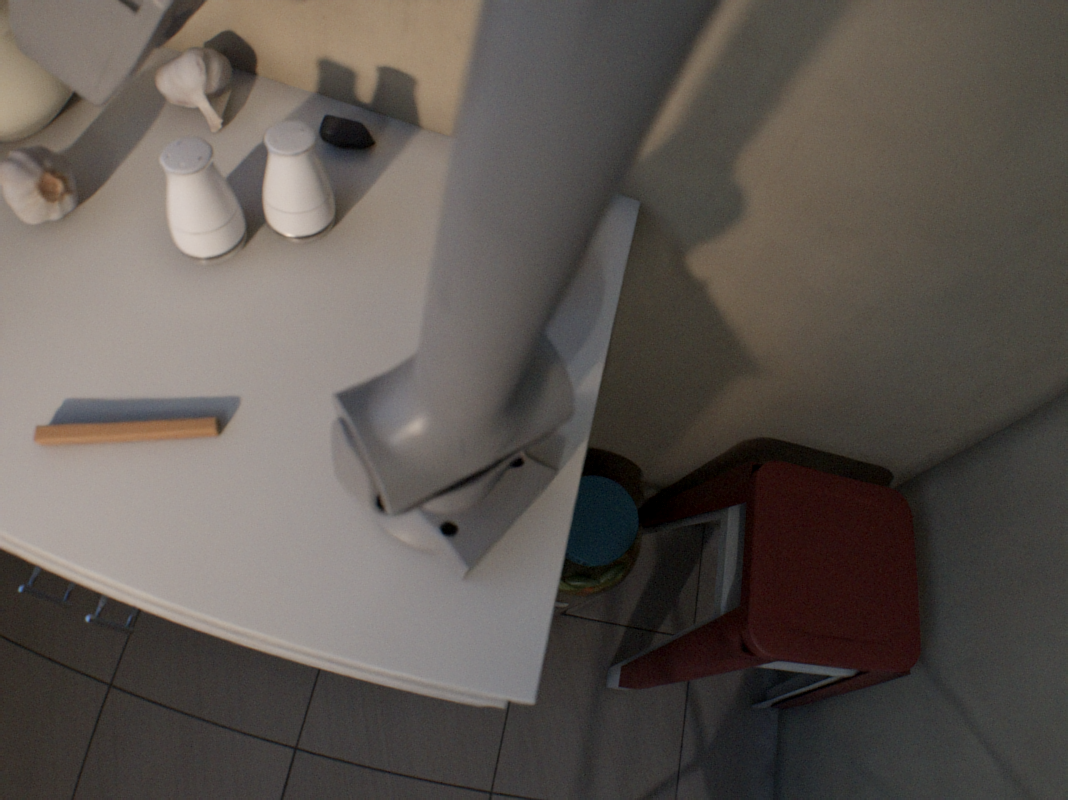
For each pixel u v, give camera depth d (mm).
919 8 411
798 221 591
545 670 1048
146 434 319
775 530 806
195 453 334
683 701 1097
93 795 655
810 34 439
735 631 747
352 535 346
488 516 358
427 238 484
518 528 386
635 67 110
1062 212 537
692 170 556
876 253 612
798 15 429
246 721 822
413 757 890
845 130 502
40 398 308
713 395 872
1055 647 646
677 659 853
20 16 225
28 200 334
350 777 836
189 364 361
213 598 296
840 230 593
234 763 778
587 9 98
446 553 345
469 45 476
